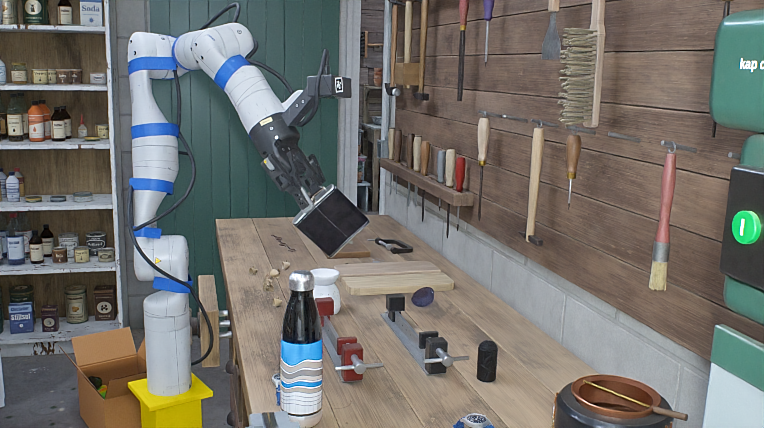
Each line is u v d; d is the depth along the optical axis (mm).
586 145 1439
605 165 1375
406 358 1503
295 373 1165
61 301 3885
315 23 3779
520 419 1249
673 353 1225
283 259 2247
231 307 1805
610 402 1102
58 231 3808
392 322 1700
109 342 3089
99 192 3823
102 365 3039
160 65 1449
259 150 1196
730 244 441
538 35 1622
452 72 2158
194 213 3828
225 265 2161
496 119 1859
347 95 1169
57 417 2996
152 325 1456
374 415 1251
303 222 1182
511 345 1589
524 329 1690
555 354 1543
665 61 1189
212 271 3914
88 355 3018
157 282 1439
